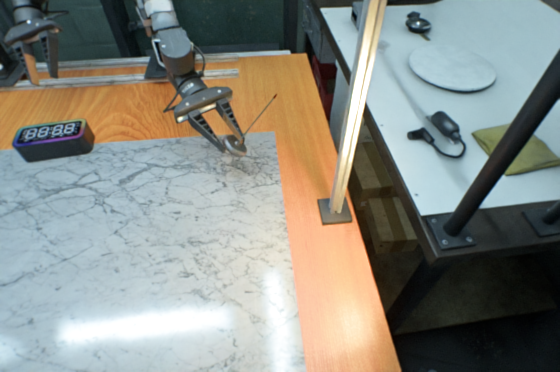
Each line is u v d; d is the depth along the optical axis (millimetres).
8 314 528
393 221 1258
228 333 517
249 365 488
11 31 749
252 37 2107
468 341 1212
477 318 1111
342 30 1178
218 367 485
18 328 514
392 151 772
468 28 1187
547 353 1186
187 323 526
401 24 1221
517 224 644
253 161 764
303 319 534
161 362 488
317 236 637
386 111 872
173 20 700
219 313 537
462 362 1165
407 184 706
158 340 508
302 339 514
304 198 697
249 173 739
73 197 687
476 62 1003
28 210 663
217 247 616
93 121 851
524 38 1049
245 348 503
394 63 1034
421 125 836
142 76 955
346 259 605
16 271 577
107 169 740
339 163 555
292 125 851
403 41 1133
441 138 805
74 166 745
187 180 723
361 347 507
